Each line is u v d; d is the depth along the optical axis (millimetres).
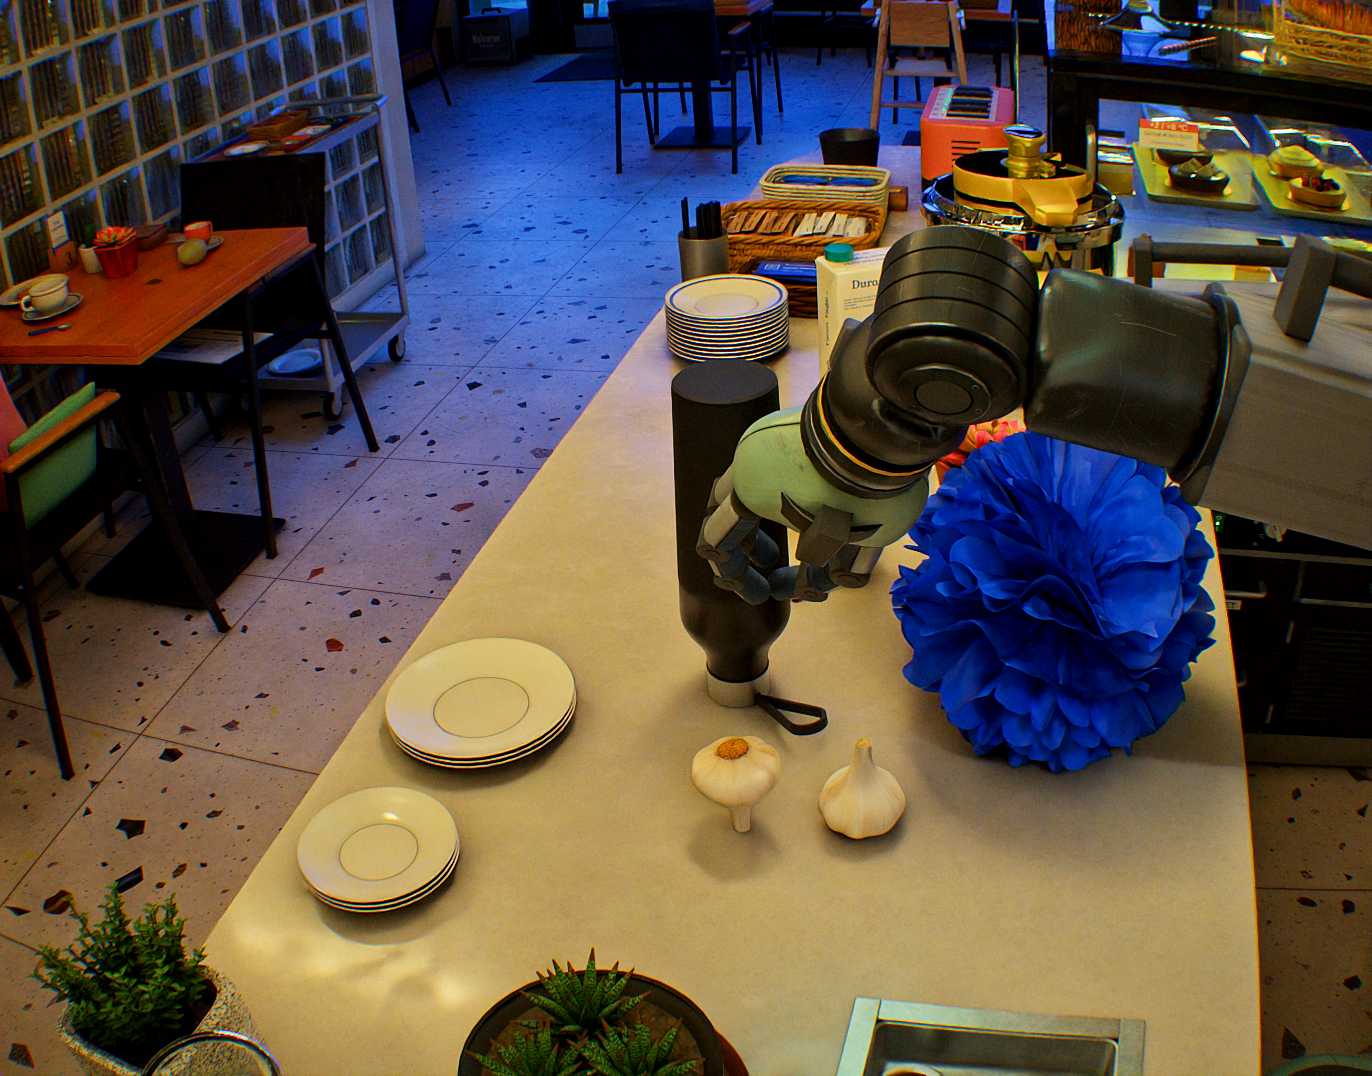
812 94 7064
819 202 1887
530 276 4562
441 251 4924
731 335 1492
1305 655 1899
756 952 765
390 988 751
